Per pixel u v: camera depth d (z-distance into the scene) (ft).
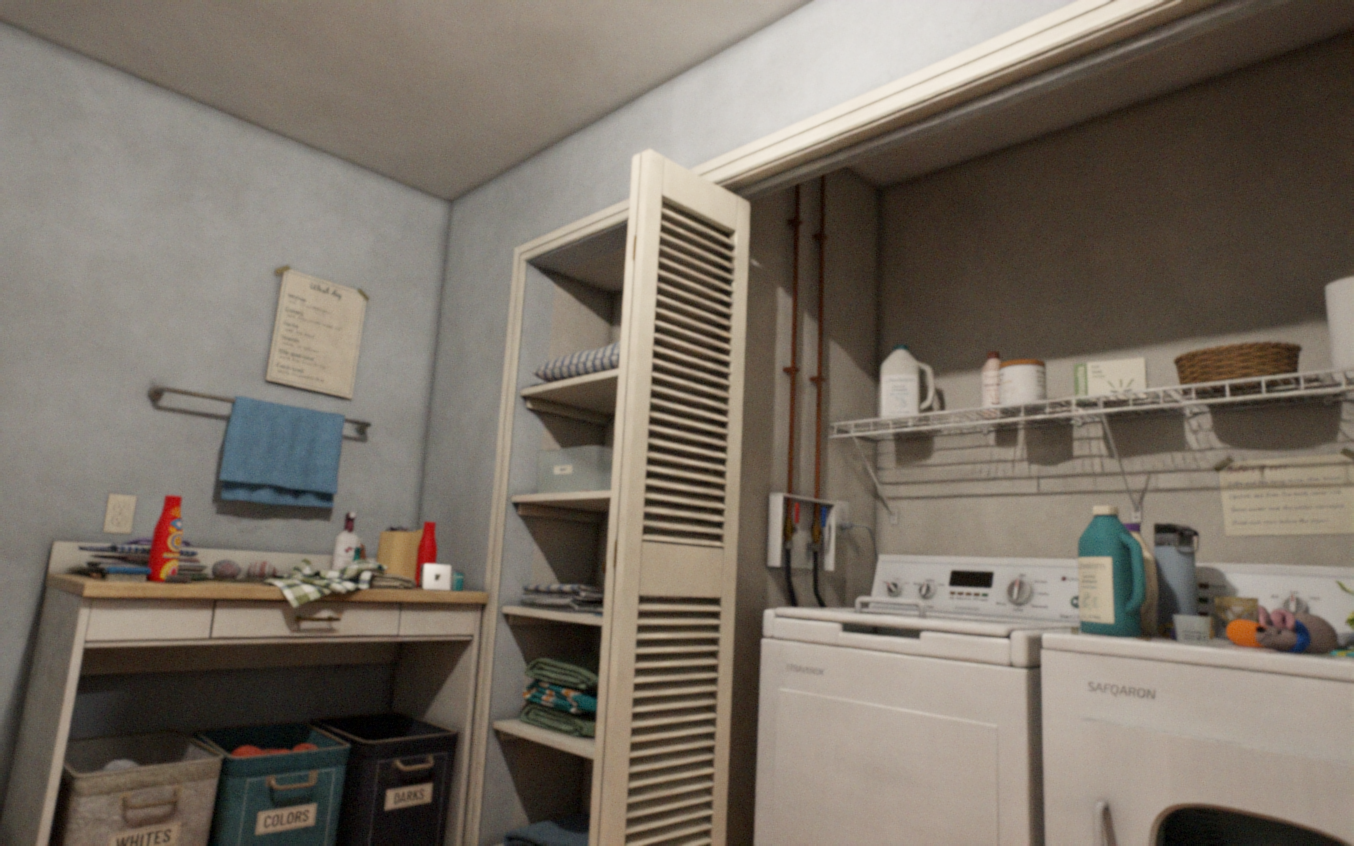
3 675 7.136
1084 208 7.918
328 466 8.905
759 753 6.733
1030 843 5.154
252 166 8.936
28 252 7.473
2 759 7.098
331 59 7.716
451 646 8.788
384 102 8.405
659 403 6.142
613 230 8.116
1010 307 8.312
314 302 9.248
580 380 8.141
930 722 5.713
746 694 7.267
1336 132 6.588
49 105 7.675
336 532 9.309
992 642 5.499
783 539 7.797
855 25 6.235
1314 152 6.668
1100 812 4.668
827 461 8.462
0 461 7.221
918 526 8.690
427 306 10.356
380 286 9.916
